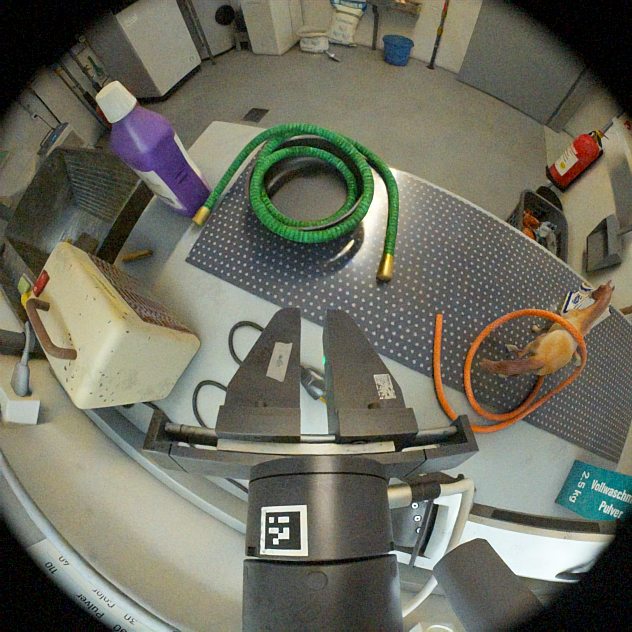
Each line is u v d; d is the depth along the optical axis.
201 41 1.553
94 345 0.210
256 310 0.413
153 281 0.435
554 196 1.182
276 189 0.438
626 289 0.577
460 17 1.065
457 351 0.378
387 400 0.122
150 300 0.353
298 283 0.413
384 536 0.071
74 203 0.861
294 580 0.054
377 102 1.580
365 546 0.064
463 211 0.419
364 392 0.125
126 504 0.230
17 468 0.144
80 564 0.102
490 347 0.375
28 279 0.496
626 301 0.569
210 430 0.108
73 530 0.140
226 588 0.185
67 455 0.230
